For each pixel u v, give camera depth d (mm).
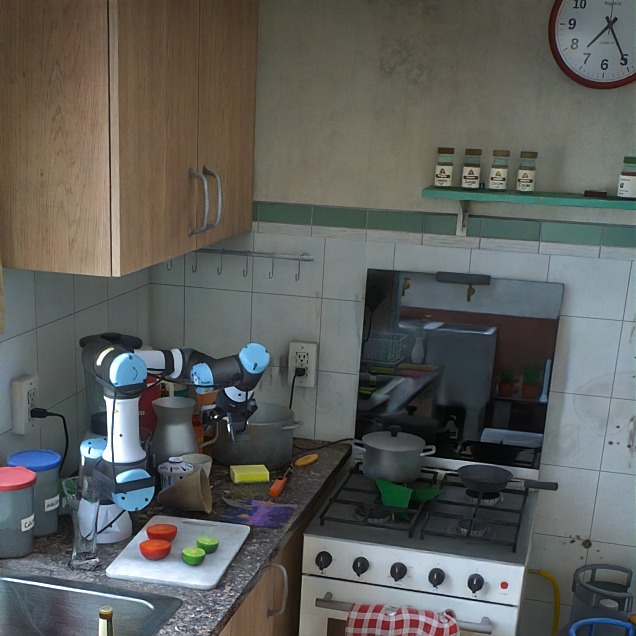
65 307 2661
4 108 2142
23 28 2078
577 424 2945
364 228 2936
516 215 2819
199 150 2524
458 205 2851
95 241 2180
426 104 2792
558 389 2929
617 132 2689
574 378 2908
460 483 2894
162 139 2305
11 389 2452
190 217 2527
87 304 2777
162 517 2534
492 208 2830
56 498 2427
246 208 2922
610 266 2790
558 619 3112
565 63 2636
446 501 2794
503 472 2903
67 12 2045
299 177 2943
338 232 2959
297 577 2870
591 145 2715
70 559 2321
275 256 2985
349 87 2831
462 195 2696
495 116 2755
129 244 2213
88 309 2786
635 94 2650
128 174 2163
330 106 2860
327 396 3119
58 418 2705
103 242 2176
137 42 2121
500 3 2668
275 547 2427
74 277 2686
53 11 2052
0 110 2145
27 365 2515
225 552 2357
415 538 2633
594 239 2782
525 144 2757
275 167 2953
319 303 3036
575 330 2866
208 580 2221
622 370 2866
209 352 3177
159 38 2220
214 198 2667
